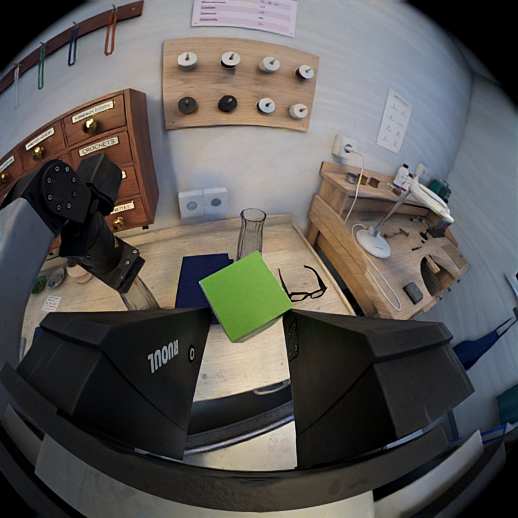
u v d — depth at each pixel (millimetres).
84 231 154
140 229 648
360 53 236
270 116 443
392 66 244
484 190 467
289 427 311
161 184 546
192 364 79
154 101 330
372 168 678
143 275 582
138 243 672
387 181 735
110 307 492
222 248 683
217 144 498
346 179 603
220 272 102
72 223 134
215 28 178
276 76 334
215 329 484
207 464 249
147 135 379
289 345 94
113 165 184
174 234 698
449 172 732
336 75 335
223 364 426
